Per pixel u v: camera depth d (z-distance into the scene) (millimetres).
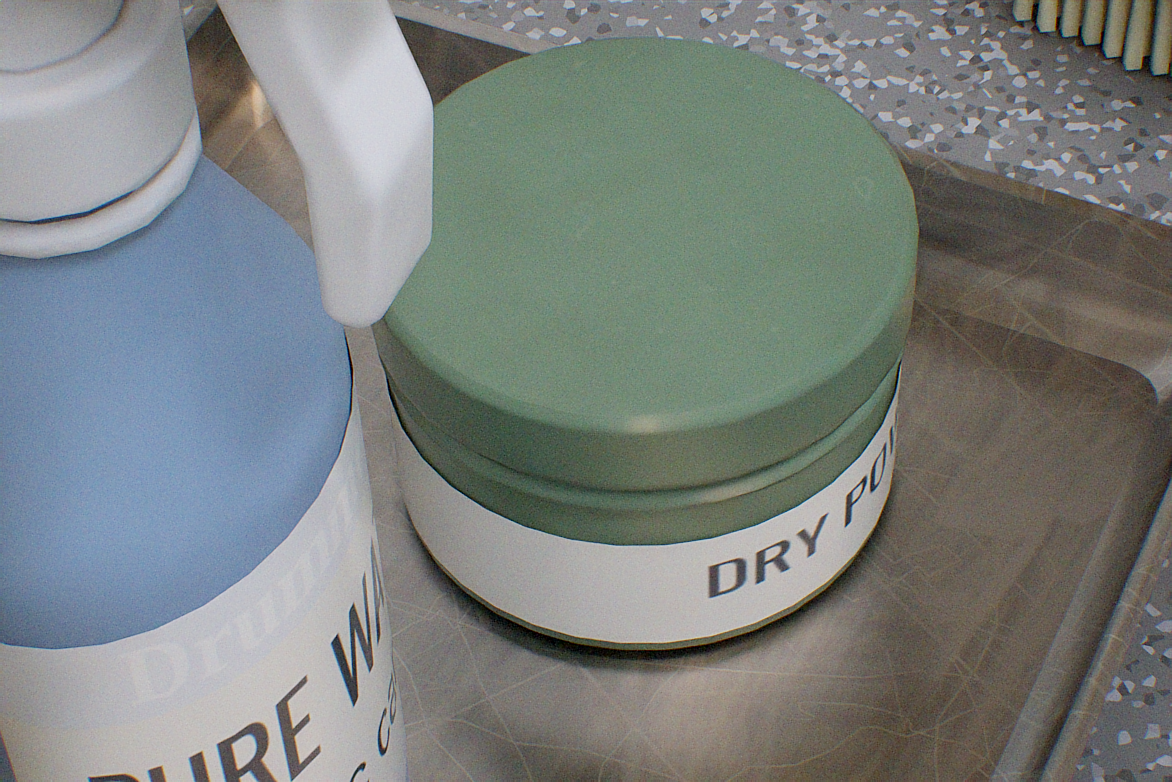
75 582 321
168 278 316
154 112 298
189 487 322
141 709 338
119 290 312
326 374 340
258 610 339
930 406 482
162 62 295
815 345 416
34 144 291
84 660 329
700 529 428
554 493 424
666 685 447
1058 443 476
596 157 443
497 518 435
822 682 446
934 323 494
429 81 526
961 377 486
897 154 491
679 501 422
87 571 320
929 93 538
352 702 372
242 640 340
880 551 462
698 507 425
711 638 449
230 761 353
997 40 548
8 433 315
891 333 425
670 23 554
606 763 437
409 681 449
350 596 361
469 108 451
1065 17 543
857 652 449
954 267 497
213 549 327
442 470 439
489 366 415
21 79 290
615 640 447
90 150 294
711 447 412
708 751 438
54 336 311
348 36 279
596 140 446
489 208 437
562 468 416
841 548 452
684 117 448
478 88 454
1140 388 483
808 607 456
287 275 336
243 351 325
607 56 458
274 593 340
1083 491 469
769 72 454
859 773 434
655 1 558
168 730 343
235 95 533
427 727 443
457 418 421
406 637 454
